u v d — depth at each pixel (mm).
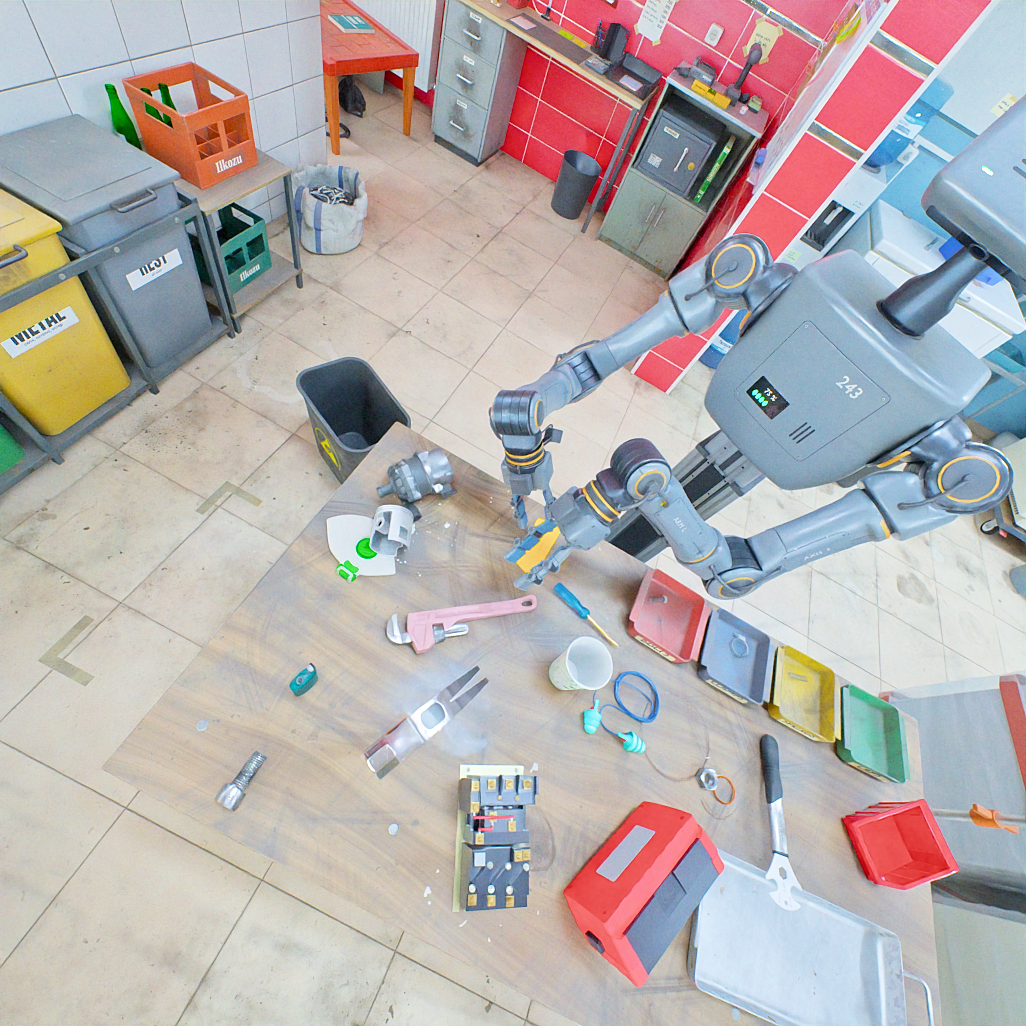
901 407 628
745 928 702
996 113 2346
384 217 2622
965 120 2404
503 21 2518
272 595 725
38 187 1207
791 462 769
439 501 891
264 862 1220
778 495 2518
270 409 1844
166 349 1701
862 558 2483
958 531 2866
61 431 1495
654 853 604
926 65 1410
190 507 1580
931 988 745
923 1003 731
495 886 578
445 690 428
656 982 641
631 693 826
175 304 1632
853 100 1523
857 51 1443
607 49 2675
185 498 1589
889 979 720
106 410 1578
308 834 604
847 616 2253
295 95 2084
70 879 1105
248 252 1956
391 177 2821
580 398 924
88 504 1490
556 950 624
